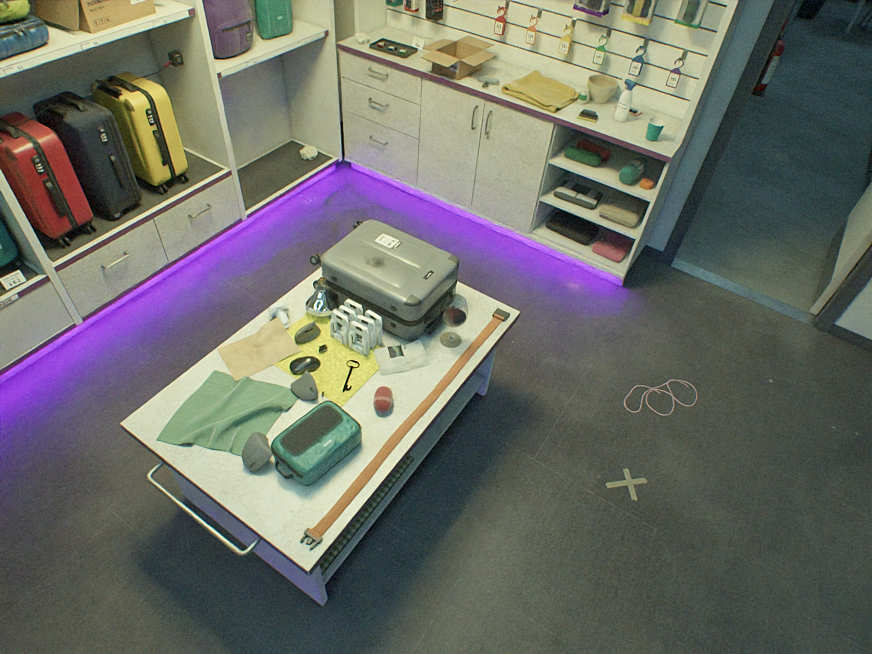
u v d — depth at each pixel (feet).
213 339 9.398
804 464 8.466
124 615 6.408
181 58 9.124
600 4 8.926
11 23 6.618
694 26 8.383
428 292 6.841
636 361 9.700
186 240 10.114
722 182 14.109
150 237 9.418
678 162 9.968
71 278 8.503
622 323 10.326
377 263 7.081
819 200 13.873
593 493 7.915
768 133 16.283
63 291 8.482
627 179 9.580
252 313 9.870
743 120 16.764
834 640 6.718
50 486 7.416
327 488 5.735
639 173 9.686
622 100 9.213
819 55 21.528
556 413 8.830
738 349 10.068
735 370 9.710
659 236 11.354
